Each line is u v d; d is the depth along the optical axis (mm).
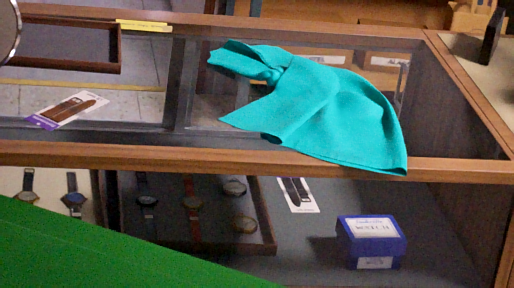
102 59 2105
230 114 1981
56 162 1786
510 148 2024
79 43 2155
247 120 1969
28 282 1448
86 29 2219
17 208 1684
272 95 2074
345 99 2066
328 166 1874
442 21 4207
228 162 1839
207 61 2163
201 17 2374
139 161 1811
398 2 4148
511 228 2002
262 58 2197
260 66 2178
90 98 1964
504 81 2290
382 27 2468
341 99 2070
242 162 1844
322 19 3886
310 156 1890
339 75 2179
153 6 4861
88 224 1672
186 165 1828
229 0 4014
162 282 1488
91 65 2055
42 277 1462
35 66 2042
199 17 2373
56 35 2173
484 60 2348
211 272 1606
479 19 3859
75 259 1507
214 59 2184
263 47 2245
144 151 1827
